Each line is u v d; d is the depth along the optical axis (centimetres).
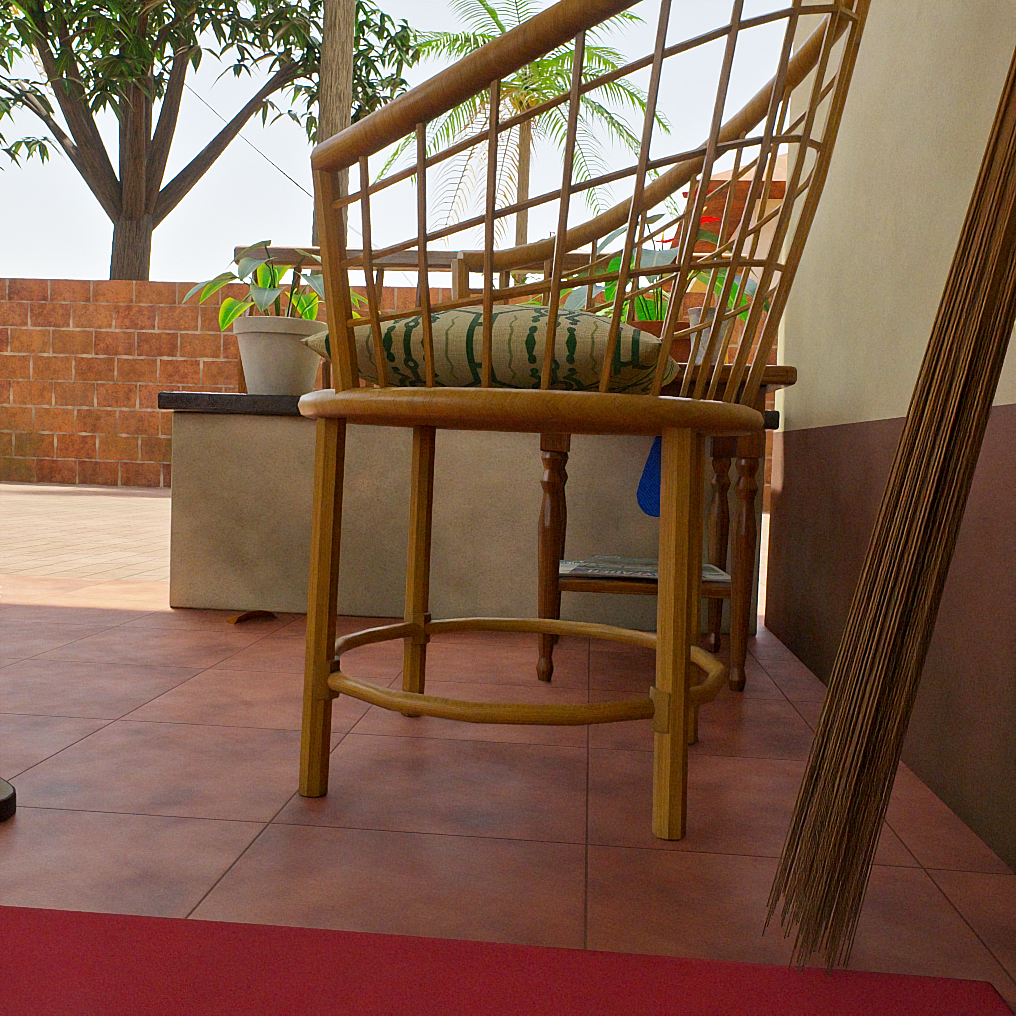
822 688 156.8
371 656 168.9
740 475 151.3
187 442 208.8
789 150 207.7
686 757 92.8
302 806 97.9
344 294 91.9
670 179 133.1
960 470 68.1
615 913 77.4
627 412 86.3
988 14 102.1
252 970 66.2
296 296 229.9
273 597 208.8
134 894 77.9
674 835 92.2
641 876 84.4
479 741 121.7
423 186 83.5
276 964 67.1
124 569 269.9
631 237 83.2
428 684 150.2
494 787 105.3
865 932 75.8
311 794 100.3
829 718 75.4
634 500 201.2
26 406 725.2
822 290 171.8
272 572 208.5
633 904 79.1
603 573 156.7
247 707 133.7
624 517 201.6
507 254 137.3
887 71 137.7
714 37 81.7
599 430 113.1
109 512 473.5
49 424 724.4
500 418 86.0
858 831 68.4
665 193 134.2
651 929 75.0
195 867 83.2
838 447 156.3
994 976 70.1
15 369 724.6
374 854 87.0
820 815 71.6
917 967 70.9
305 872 82.9
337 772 108.4
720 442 179.5
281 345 208.2
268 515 208.0
